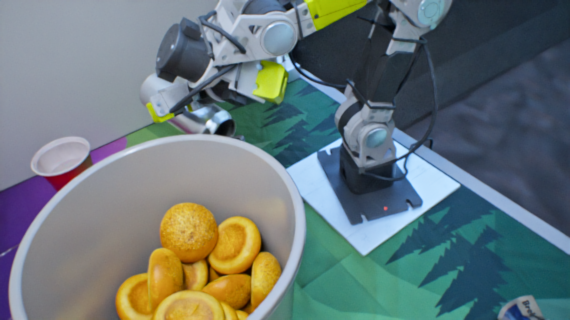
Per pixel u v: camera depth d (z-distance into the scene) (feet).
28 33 2.315
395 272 2.010
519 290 1.889
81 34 2.478
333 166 2.499
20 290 1.200
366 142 2.047
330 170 2.476
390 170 2.244
